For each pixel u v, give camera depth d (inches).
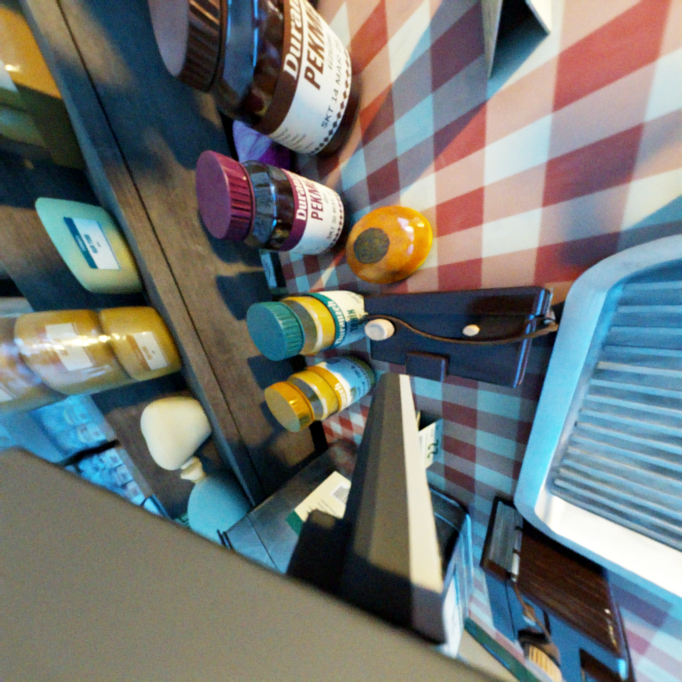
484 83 5.10
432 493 11.05
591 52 4.04
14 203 13.54
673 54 3.55
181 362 14.22
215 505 15.41
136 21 8.93
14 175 13.46
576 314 4.25
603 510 6.00
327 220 7.82
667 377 4.69
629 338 4.86
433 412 9.53
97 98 8.29
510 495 8.37
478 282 6.61
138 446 18.96
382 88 6.56
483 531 9.95
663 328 4.22
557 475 6.86
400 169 7.01
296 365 46.64
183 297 10.96
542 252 5.42
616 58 3.89
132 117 9.09
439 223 6.78
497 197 5.64
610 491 5.70
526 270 5.75
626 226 4.44
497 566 6.52
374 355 6.65
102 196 12.72
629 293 4.64
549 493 6.82
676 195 3.95
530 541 7.05
